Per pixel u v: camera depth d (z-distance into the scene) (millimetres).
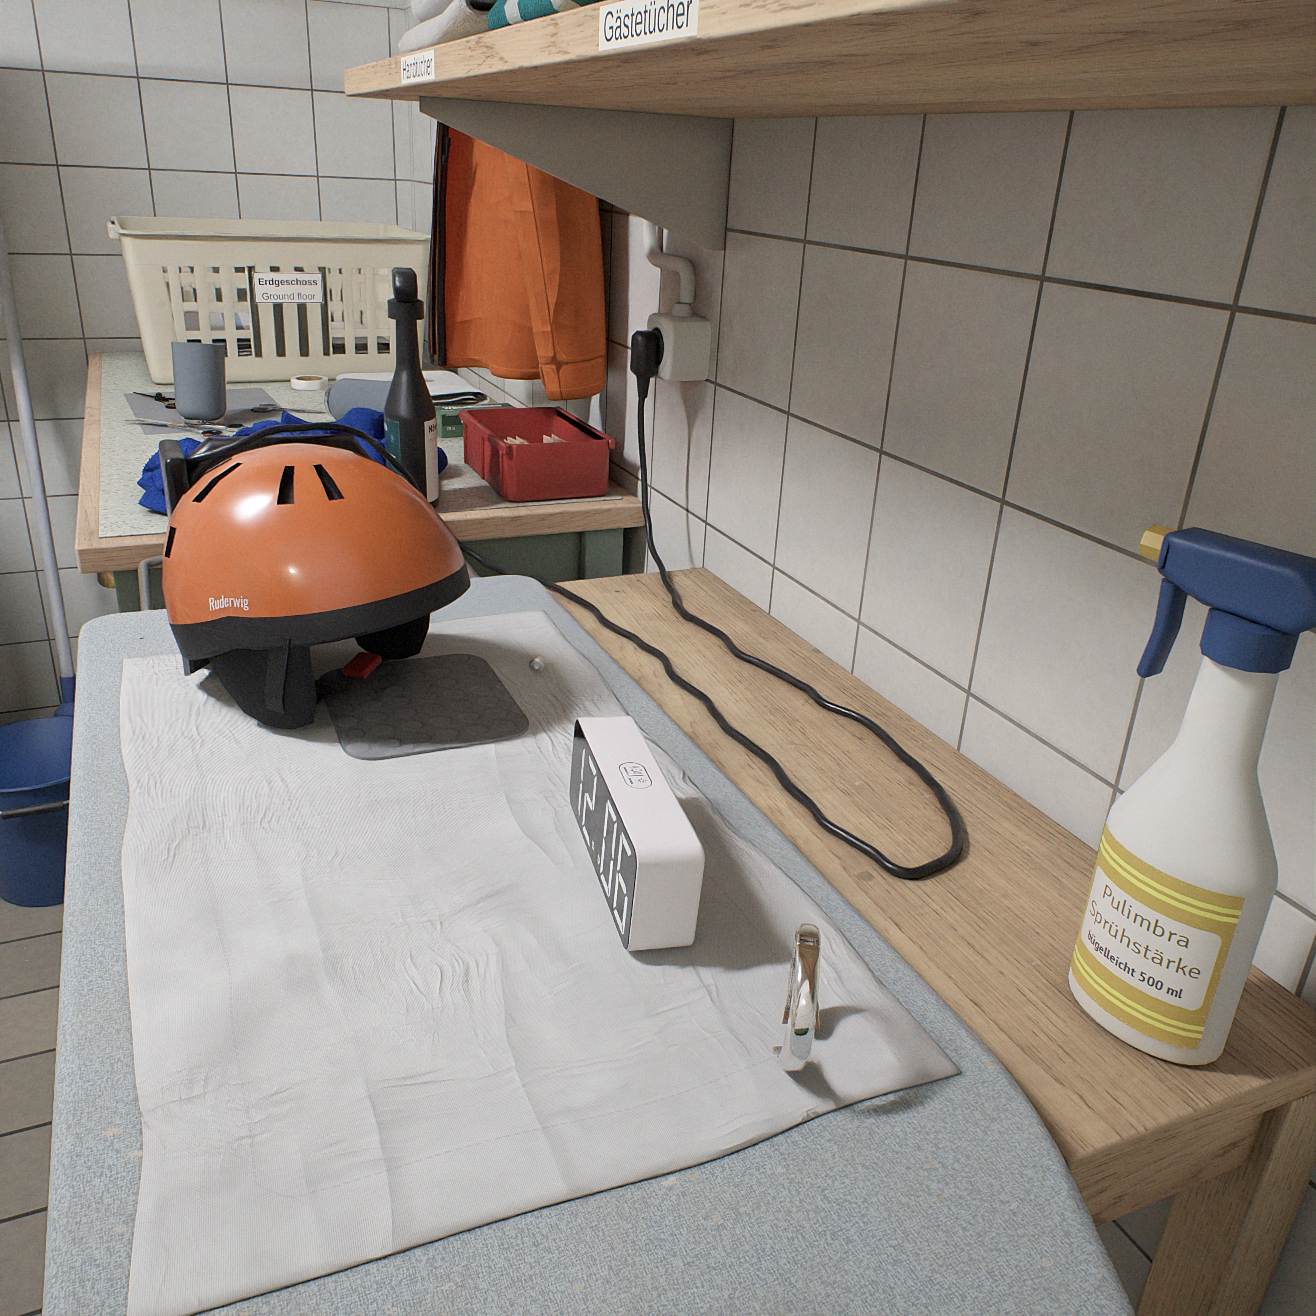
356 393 1591
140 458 1417
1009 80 502
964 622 844
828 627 1020
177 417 1633
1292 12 276
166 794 697
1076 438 719
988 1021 582
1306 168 559
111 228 1804
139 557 1137
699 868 561
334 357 1930
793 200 985
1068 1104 532
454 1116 476
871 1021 542
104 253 2073
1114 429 690
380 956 568
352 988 545
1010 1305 410
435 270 1433
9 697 2308
